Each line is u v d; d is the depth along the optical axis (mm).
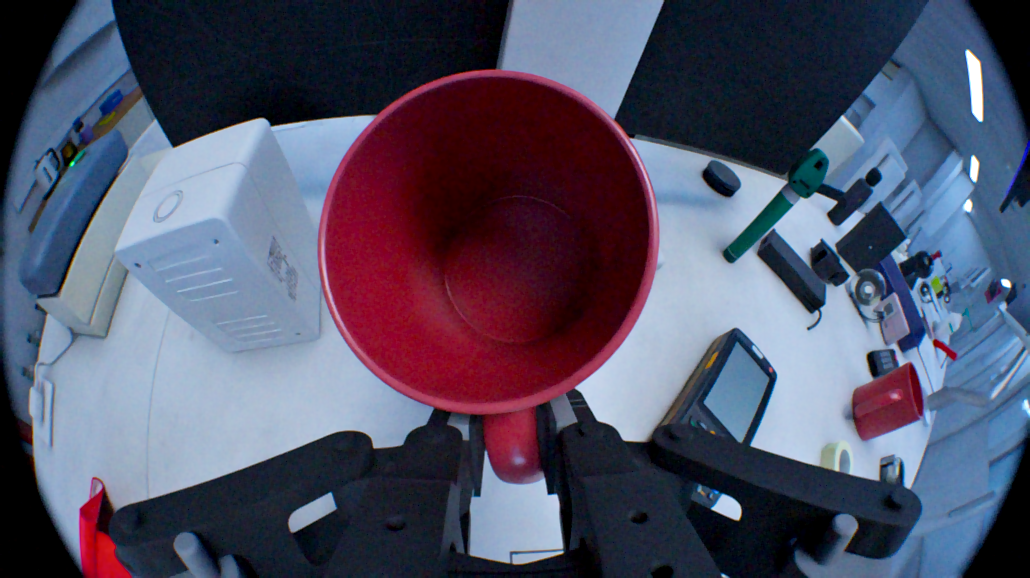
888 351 300
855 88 149
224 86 116
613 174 77
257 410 155
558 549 137
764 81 170
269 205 131
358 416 174
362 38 128
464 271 159
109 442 78
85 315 89
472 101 76
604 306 90
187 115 117
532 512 164
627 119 212
